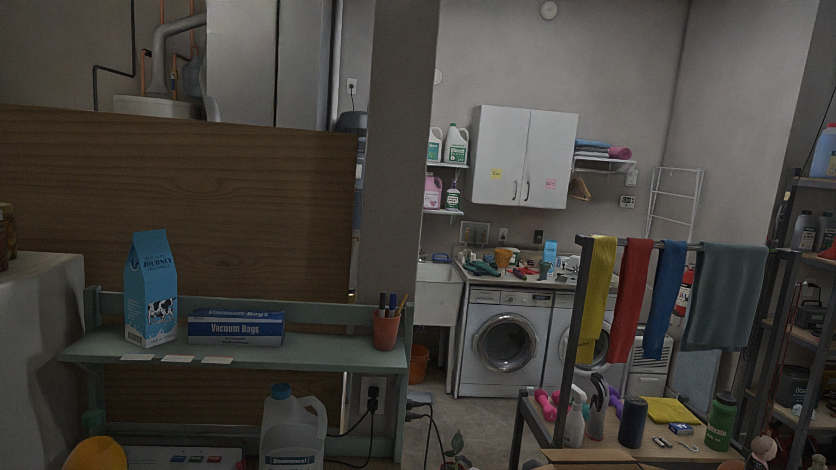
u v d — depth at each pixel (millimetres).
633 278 1530
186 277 1343
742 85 3151
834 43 2692
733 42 3256
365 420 1362
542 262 3460
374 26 1164
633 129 3888
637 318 1554
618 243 1505
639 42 3758
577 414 1597
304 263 1365
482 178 3531
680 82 3792
